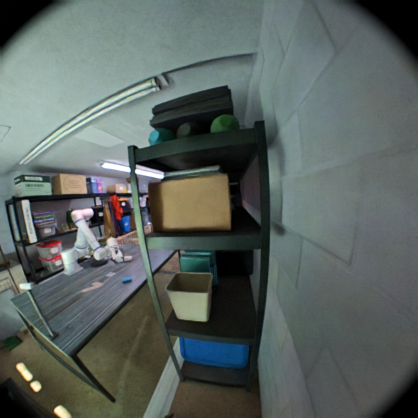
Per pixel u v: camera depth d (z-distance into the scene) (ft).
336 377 0.508
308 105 0.867
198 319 2.585
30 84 1.248
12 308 3.289
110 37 1.119
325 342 0.738
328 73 0.548
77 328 2.207
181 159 2.589
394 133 0.306
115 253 4.653
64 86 1.664
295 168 1.320
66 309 2.699
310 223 1.107
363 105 0.410
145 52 1.534
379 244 0.440
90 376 1.836
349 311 0.577
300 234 1.326
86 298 3.240
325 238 0.889
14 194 4.914
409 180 0.286
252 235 1.762
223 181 1.967
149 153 1.842
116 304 3.117
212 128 1.907
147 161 2.357
